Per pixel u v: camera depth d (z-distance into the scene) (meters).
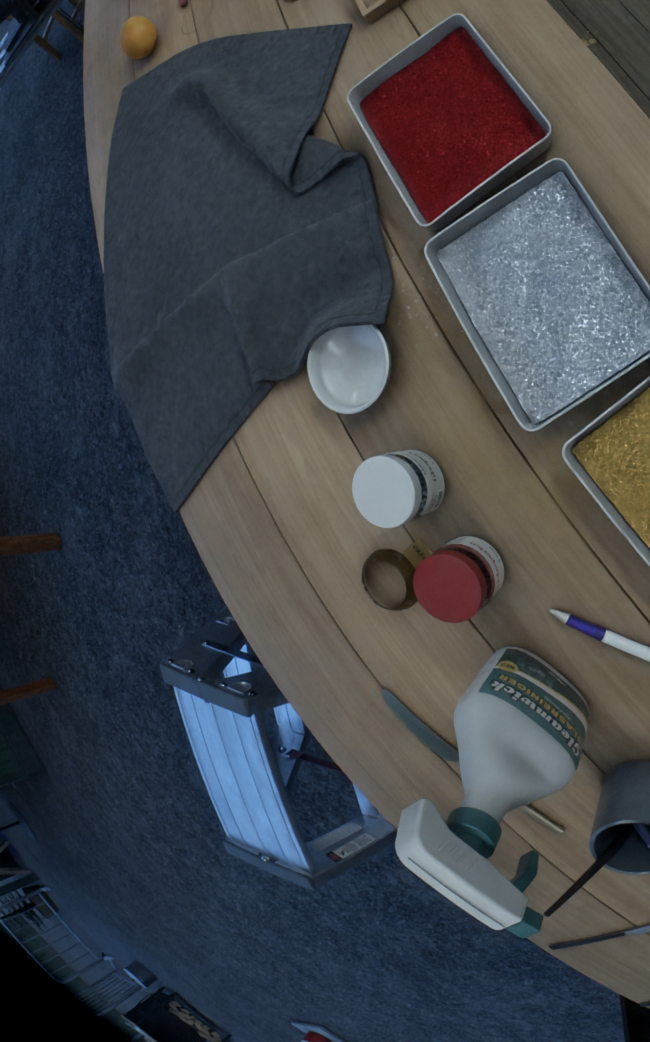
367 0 0.582
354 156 0.522
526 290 0.491
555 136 0.536
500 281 0.491
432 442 0.471
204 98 0.557
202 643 0.623
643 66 1.561
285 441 0.471
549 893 0.343
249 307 0.479
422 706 0.407
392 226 0.519
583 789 0.385
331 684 0.409
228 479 0.460
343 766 0.382
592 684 0.416
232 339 0.490
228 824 0.436
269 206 0.524
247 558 0.440
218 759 0.477
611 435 0.457
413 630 0.428
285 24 0.590
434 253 0.493
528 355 0.475
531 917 0.155
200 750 0.478
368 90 0.539
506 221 0.503
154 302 0.502
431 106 0.537
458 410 0.477
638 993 0.282
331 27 0.576
